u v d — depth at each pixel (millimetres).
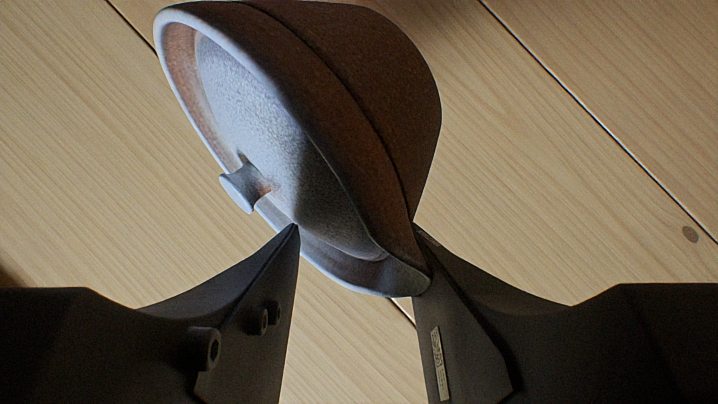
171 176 251
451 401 96
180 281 248
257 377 97
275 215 183
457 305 86
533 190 252
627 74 255
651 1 256
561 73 254
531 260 250
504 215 251
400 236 106
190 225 250
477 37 255
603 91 254
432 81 130
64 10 254
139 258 249
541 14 256
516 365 61
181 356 57
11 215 249
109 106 252
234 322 78
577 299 250
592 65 255
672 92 254
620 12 256
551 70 255
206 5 100
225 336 73
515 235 251
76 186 250
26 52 253
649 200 252
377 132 101
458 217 251
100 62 253
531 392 56
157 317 51
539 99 254
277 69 89
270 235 250
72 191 250
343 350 248
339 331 248
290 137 108
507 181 252
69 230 249
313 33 102
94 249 249
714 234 252
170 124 252
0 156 250
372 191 97
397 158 107
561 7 256
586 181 252
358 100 99
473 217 251
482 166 252
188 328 59
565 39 255
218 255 249
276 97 89
